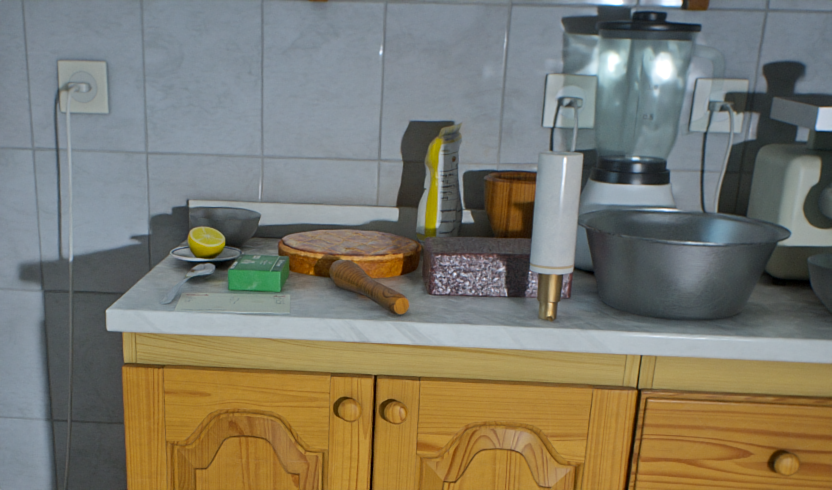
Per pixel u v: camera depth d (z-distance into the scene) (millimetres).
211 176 1965
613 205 1709
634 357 1479
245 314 1461
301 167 1946
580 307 1541
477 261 1571
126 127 1946
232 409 1534
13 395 2151
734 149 1875
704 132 1869
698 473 1508
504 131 1895
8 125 1962
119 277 2047
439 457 1539
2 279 2067
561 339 1433
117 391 2130
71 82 1917
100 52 1904
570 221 1412
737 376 1477
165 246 2018
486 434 1523
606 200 1713
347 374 1511
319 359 1517
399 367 1512
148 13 1874
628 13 1812
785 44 1809
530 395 1488
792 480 1501
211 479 1574
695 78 1839
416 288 1628
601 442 1504
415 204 1953
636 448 1508
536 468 1533
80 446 2179
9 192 2006
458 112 1890
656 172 1708
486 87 1872
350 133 1918
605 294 1538
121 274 2044
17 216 2021
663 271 1445
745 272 1452
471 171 1924
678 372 1481
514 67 1856
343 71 1882
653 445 1499
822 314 1535
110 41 1896
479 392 1492
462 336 1442
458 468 1543
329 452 1542
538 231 1425
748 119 1857
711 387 1485
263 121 1923
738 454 1494
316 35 1864
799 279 1703
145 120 1940
